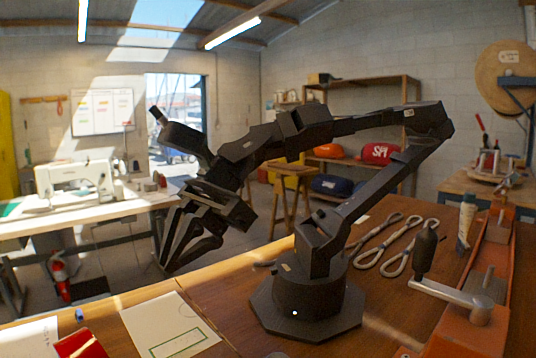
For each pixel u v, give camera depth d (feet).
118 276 6.328
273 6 8.808
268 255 2.061
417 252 0.917
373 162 10.197
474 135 7.987
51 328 1.056
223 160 1.119
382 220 2.687
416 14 8.732
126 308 1.344
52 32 9.387
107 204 4.825
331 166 13.768
